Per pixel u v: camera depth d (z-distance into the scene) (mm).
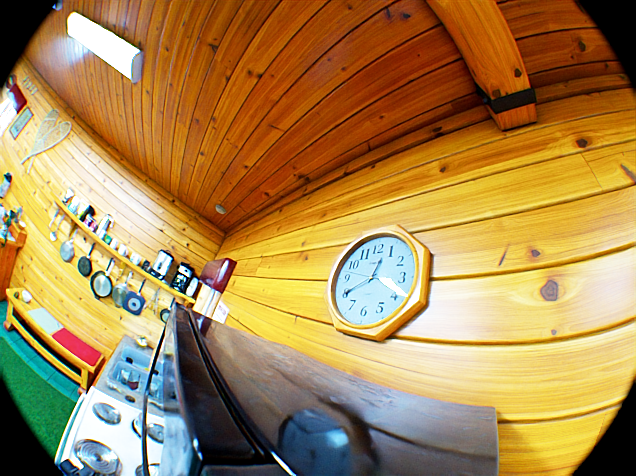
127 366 929
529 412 87
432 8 238
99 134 1272
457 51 333
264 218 1530
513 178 300
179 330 181
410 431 96
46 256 726
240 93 728
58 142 786
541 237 209
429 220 448
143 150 1359
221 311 1161
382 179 691
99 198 1373
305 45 490
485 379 183
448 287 330
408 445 73
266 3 348
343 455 61
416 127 644
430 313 330
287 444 63
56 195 838
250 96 735
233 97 754
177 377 87
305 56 529
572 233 151
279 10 374
